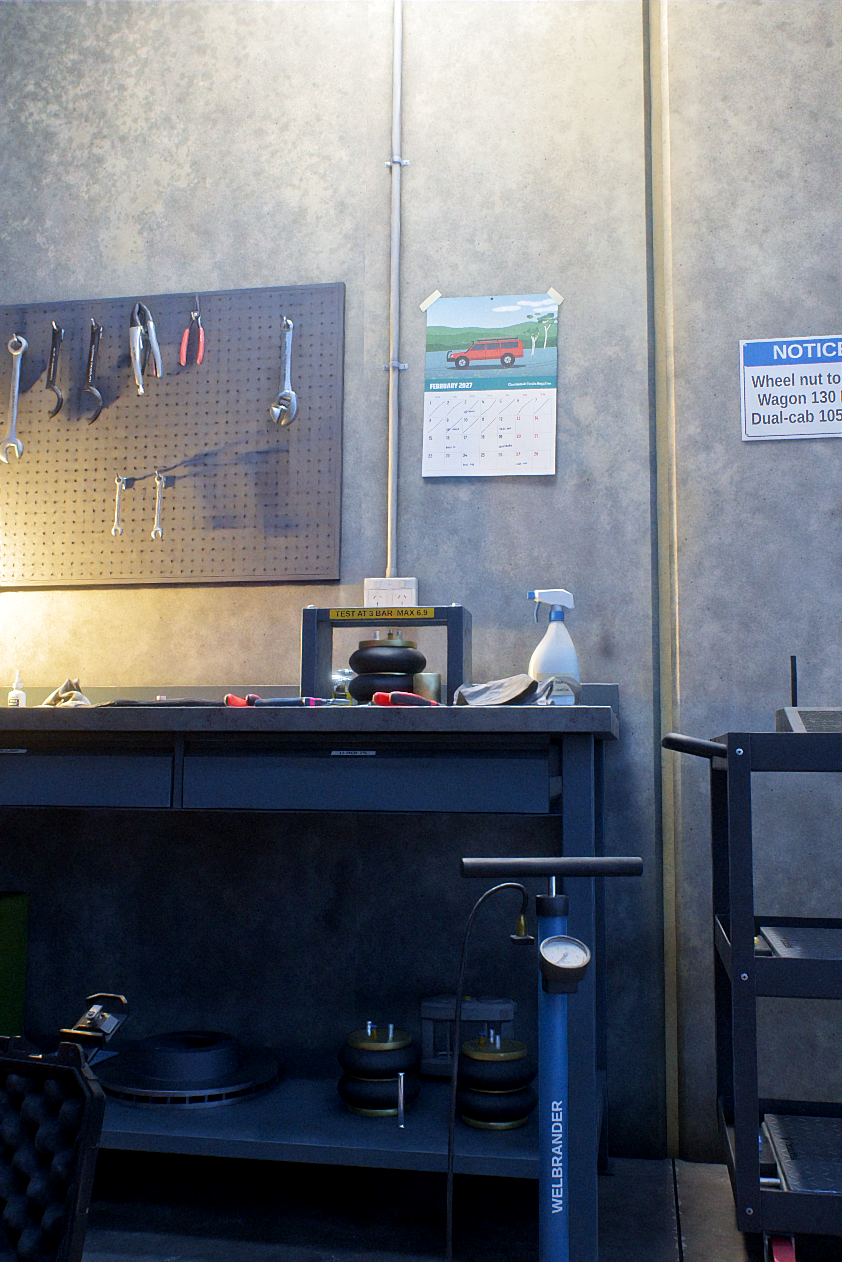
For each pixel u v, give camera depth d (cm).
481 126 274.8
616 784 252.3
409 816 259.5
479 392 267.3
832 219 257.7
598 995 238.2
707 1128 241.2
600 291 265.2
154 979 265.6
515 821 255.2
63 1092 124.8
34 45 299.0
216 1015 262.2
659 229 266.0
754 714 248.8
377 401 271.7
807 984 175.4
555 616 244.0
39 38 299.0
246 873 264.6
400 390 271.0
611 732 189.3
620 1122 244.3
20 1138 125.6
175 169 287.8
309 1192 222.8
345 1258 193.3
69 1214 117.8
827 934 209.9
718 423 257.1
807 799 244.9
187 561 273.5
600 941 239.3
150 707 197.7
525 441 264.0
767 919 224.5
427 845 258.0
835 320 255.1
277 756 197.7
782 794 245.9
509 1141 191.2
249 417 274.8
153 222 287.2
